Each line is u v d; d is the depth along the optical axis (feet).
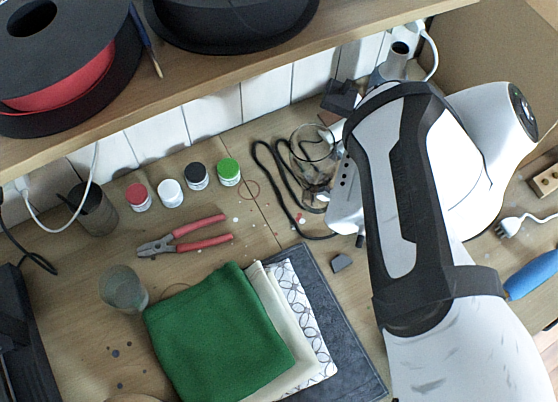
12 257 2.619
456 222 1.374
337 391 2.334
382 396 2.324
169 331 2.389
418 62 3.380
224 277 2.565
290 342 2.367
